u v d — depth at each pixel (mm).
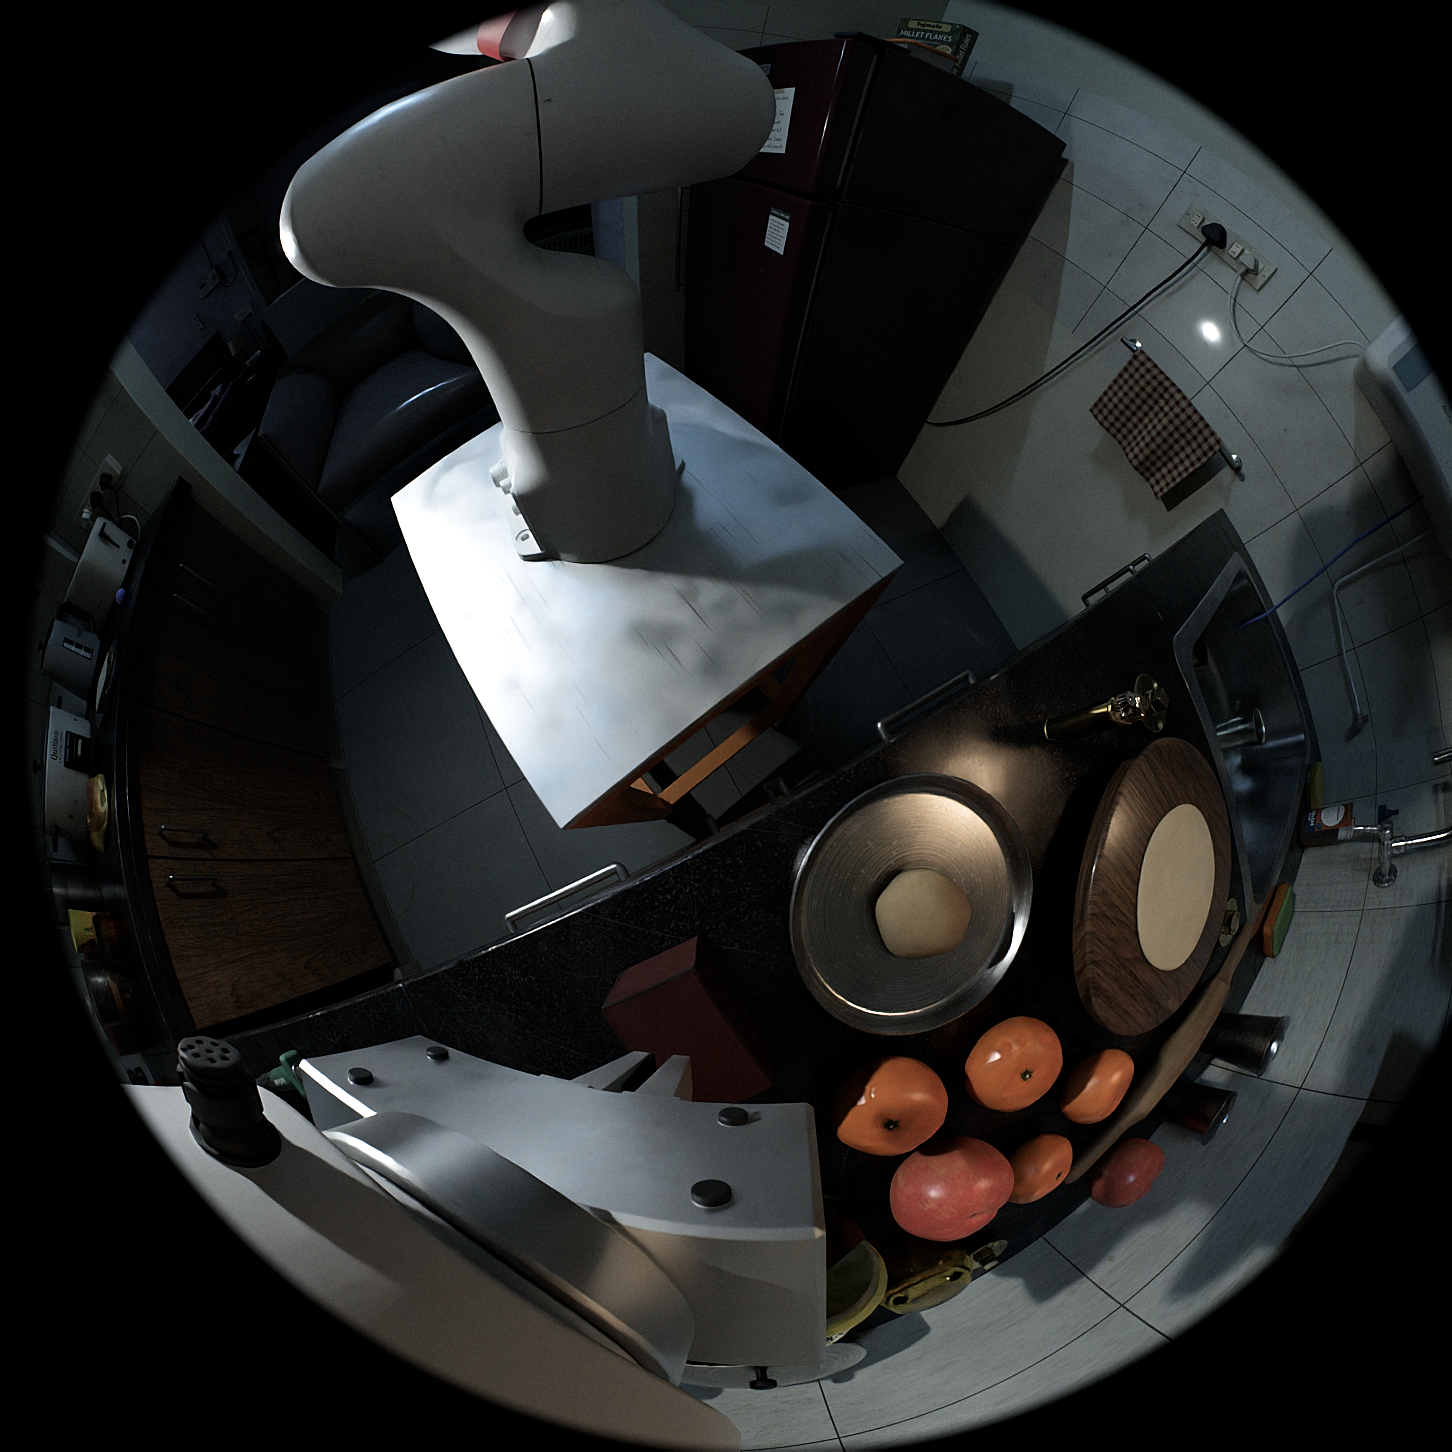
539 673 318
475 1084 55
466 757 974
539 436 217
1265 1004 201
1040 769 260
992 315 683
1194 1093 162
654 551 357
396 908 832
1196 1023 196
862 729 1139
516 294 114
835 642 532
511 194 63
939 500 1272
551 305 132
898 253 485
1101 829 222
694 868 218
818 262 489
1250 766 495
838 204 360
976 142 198
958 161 252
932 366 865
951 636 1251
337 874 669
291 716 683
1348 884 178
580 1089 66
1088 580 912
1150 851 216
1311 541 302
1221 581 385
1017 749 261
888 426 1078
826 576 373
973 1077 179
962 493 1167
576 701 318
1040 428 797
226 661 449
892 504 1351
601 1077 94
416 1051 60
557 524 302
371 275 60
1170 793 234
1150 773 234
